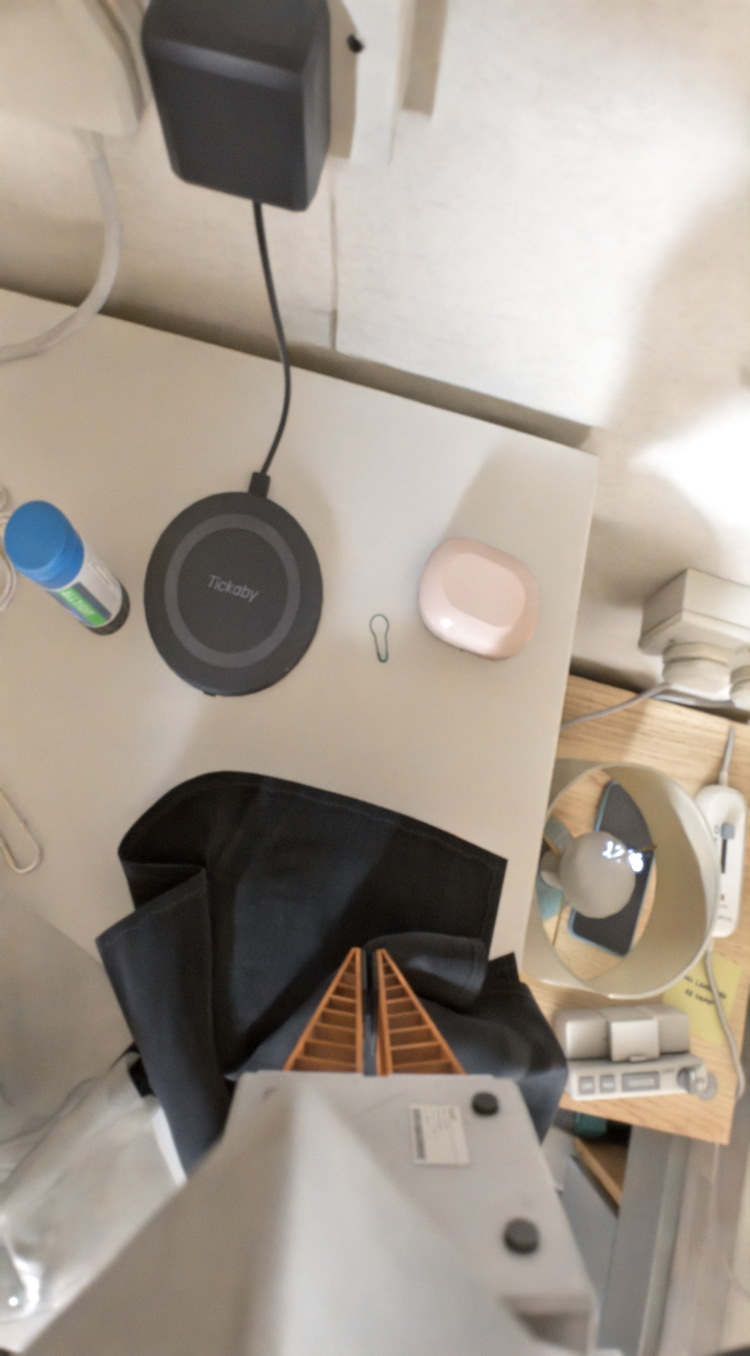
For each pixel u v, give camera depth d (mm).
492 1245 121
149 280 397
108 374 396
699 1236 847
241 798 343
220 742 370
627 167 264
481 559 366
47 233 380
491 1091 165
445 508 397
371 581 388
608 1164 1155
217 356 402
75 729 366
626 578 599
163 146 309
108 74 207
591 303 332
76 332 399
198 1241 54
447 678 383
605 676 867
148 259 381
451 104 259
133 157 318
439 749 377
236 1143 63
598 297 328
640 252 298
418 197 302
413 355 403
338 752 373
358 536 391
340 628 383
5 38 202
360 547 391
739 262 289
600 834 513
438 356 398
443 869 320
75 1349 56
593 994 770
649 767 475
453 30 234
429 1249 61
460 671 384
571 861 508
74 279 412
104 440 390
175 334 440
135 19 208
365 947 286
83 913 352
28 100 222
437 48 241
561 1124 1274
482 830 372
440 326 375
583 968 773
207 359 402
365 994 252
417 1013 232
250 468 393
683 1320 837
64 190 347
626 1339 906
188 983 301
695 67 225
